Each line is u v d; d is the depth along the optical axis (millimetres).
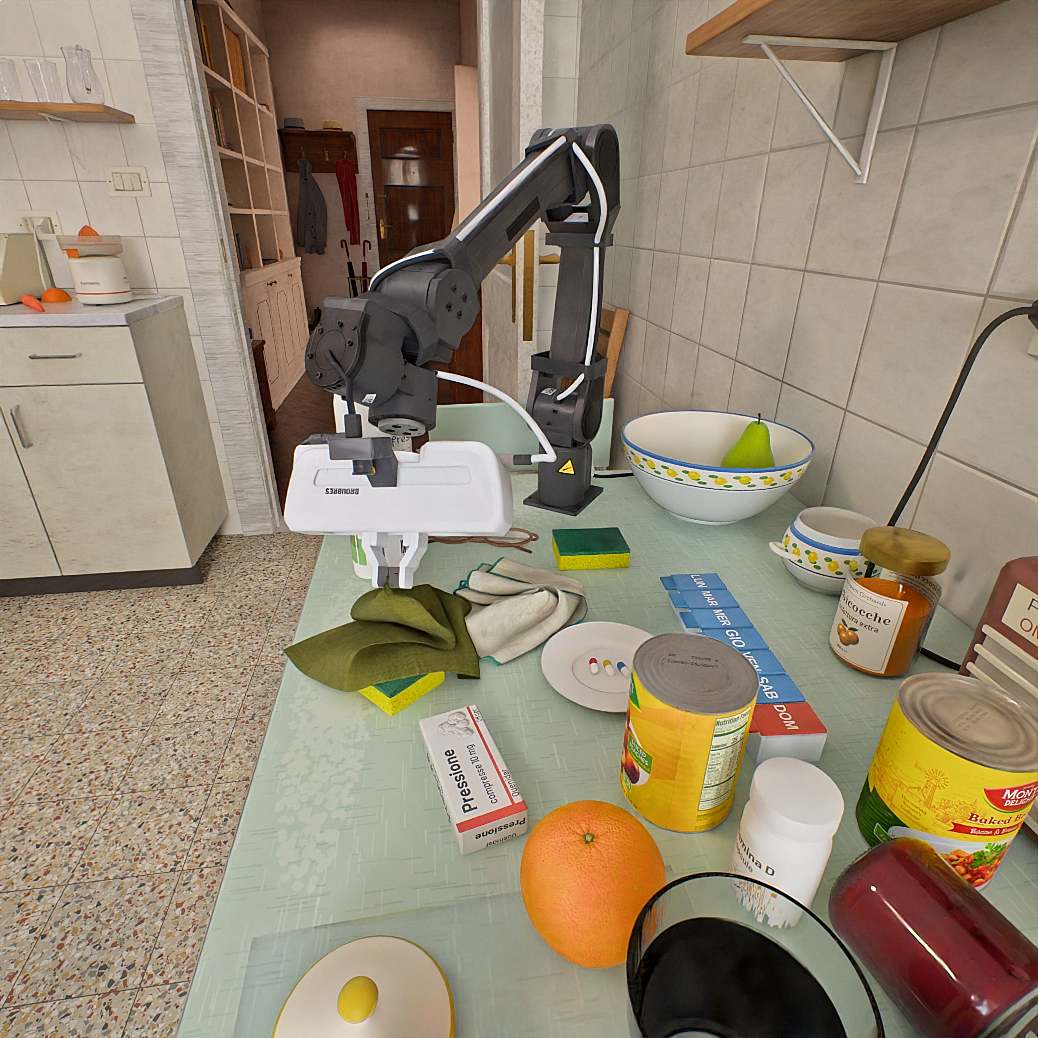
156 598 1985
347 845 381
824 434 808
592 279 722
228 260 2013
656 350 1380
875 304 704
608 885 291
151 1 1666
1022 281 530
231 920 340
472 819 373
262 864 370
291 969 318
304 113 6119
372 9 5841
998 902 353
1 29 1657
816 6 541
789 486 730
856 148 720
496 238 560
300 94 6048
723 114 1023
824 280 791
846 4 536
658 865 310
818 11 554
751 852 326
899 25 591
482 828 370
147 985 987
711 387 1122
